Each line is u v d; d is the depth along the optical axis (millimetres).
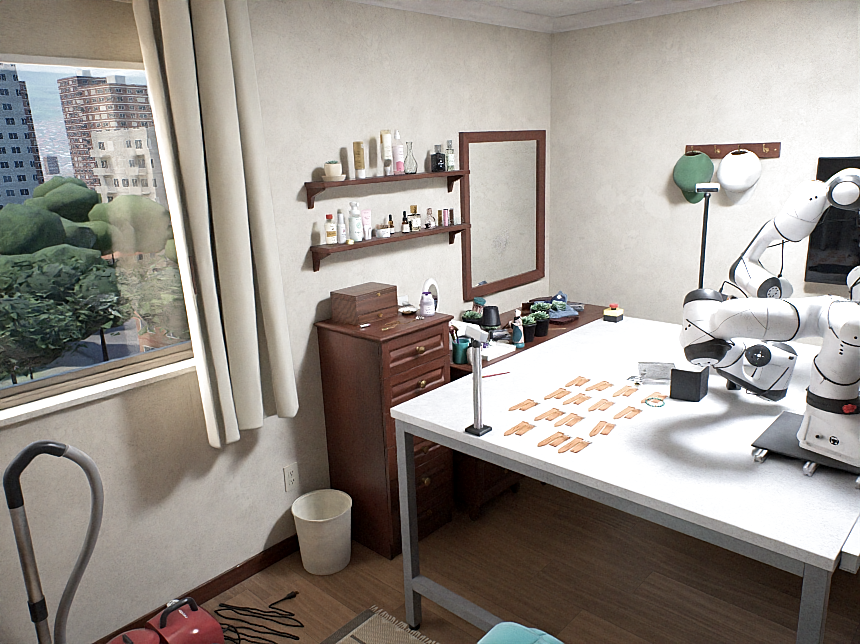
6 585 2086
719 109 3232
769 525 1477
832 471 1698
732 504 1564
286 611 2536
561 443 1908
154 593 2460
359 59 2784
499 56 3447
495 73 3444
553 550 2852
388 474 2709
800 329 1700
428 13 3025
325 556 2717
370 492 2819
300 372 2802
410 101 3033
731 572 2669
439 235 3314
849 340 1616
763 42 3045
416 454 2825
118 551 2334
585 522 3049
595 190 3770
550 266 4086
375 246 3008
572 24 3632
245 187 2277
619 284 3794
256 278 2426
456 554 2850
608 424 1998
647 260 3648
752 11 3049
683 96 3333
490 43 3379
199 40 2057
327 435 2948
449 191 3297
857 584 2577
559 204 3948
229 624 2480
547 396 2251
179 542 2504
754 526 1475
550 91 3827
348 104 2776
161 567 2465
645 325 3057
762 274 2254
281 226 2624
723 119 3229
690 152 3352
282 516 2847
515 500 3257
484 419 2094
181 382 2411
